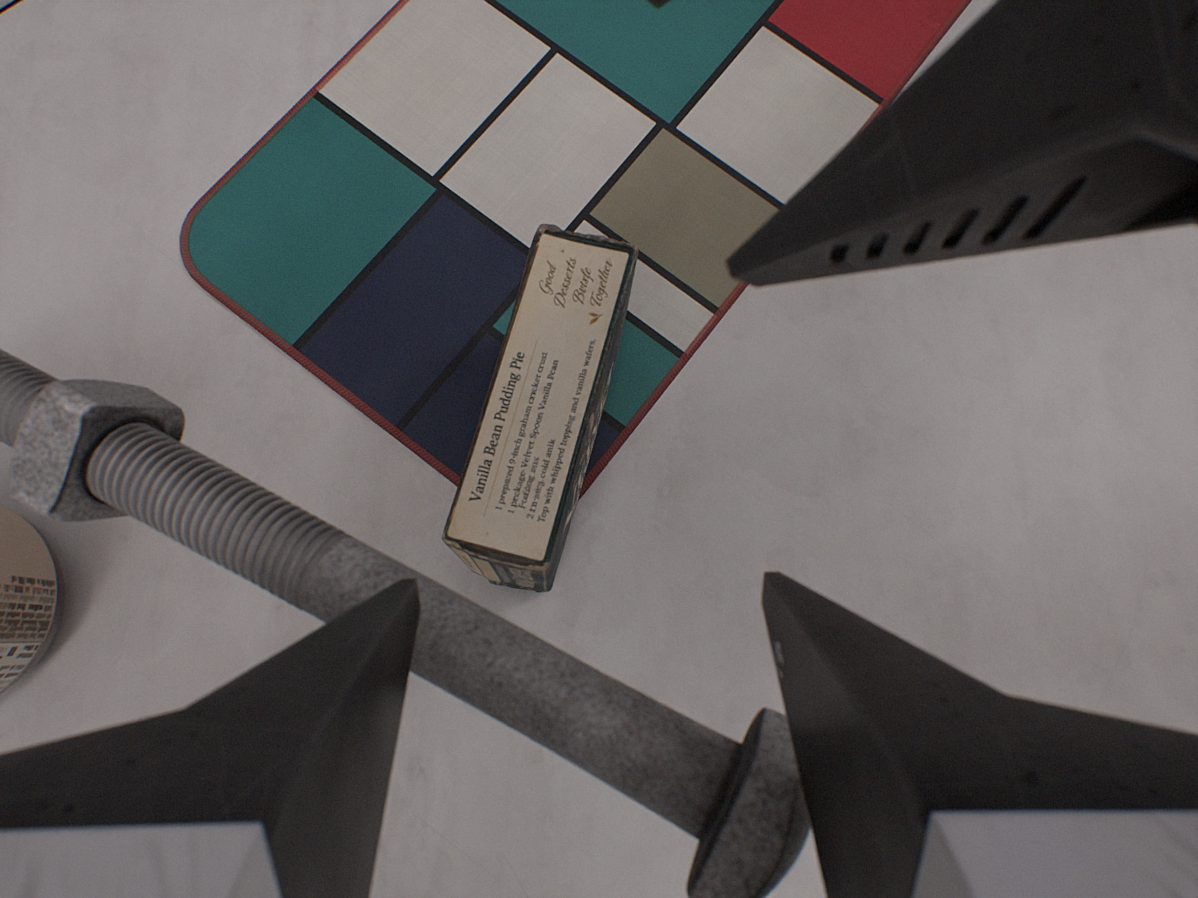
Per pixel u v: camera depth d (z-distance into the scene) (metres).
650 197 0.366
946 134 0.074
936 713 0.084
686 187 0.368
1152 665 0.332
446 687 0.131
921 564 0.336
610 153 0.370
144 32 0.374
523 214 0.361
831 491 0.341
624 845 0.306
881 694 0.088
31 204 0.352
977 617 0.332
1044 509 0.344
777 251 0.092
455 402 0.340
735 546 0.334
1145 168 0.073
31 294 0.343
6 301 0.342
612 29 0.385
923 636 0.329
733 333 0.355
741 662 0.323
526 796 0.308
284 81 0.372
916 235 0.088
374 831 0.102
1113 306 0.367
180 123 0.364
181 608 0.317
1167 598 0.338
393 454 0.335
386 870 0.300
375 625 0.111
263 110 0.368
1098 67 0.063
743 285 0.358
